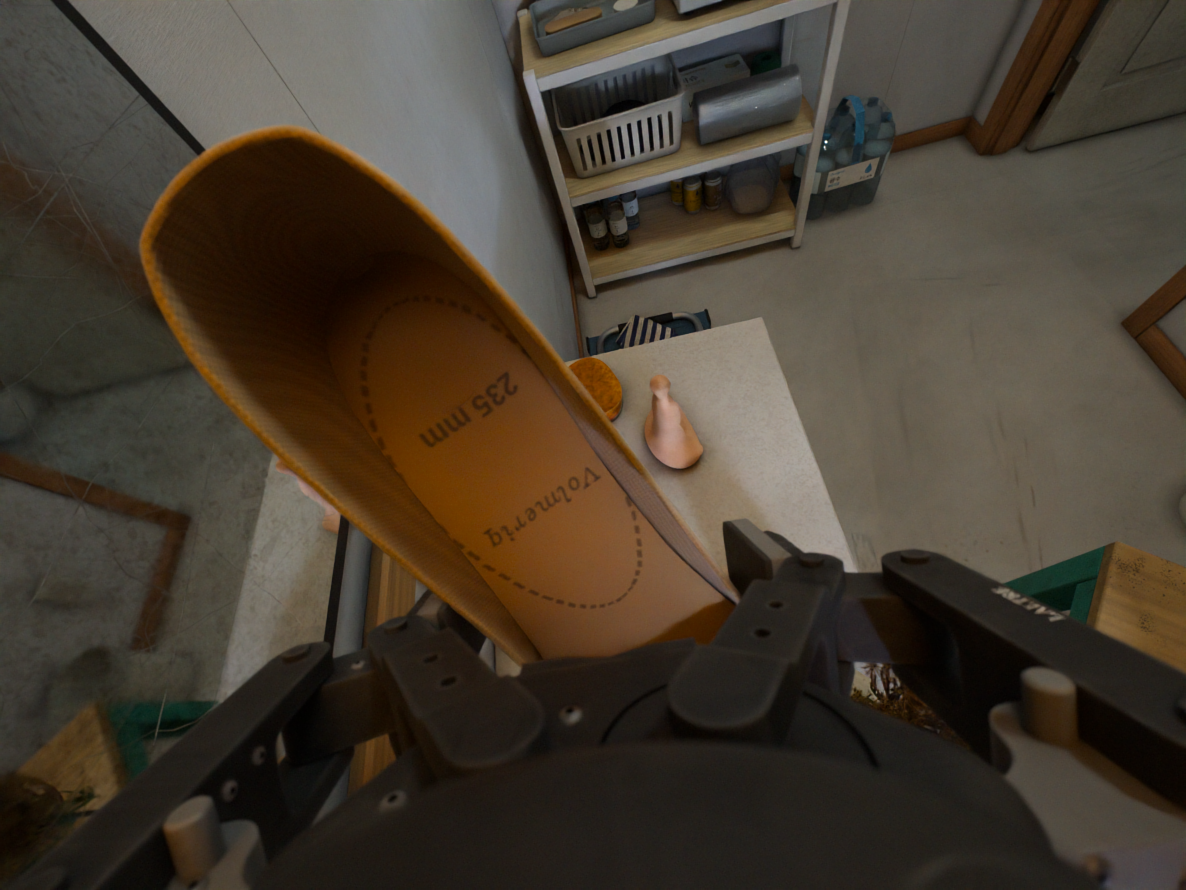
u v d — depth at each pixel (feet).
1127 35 4.791
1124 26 4.717
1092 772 0.180
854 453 4.628
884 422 4.703
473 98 2.951
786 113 4.832
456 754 0.173
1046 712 0.194
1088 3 4.616
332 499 0.318
